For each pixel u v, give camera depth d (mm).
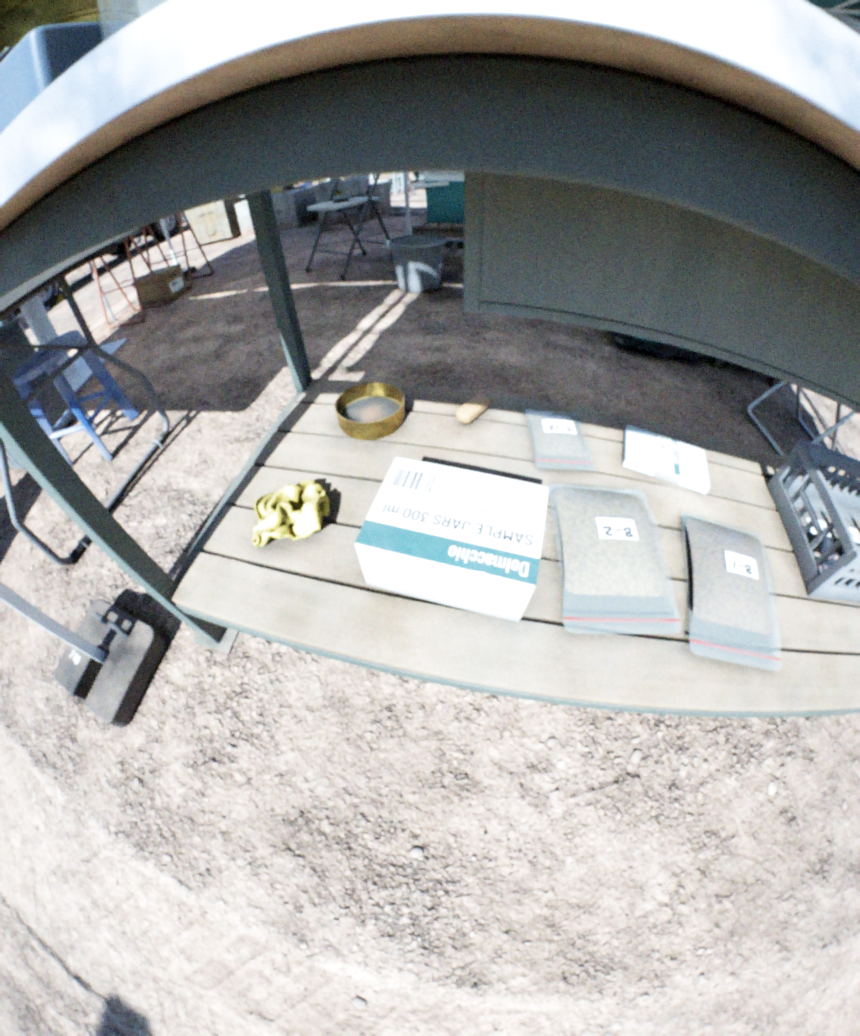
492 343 1467
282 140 85
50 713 637
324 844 524
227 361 1537
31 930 287
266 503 684
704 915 350
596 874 454
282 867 495
